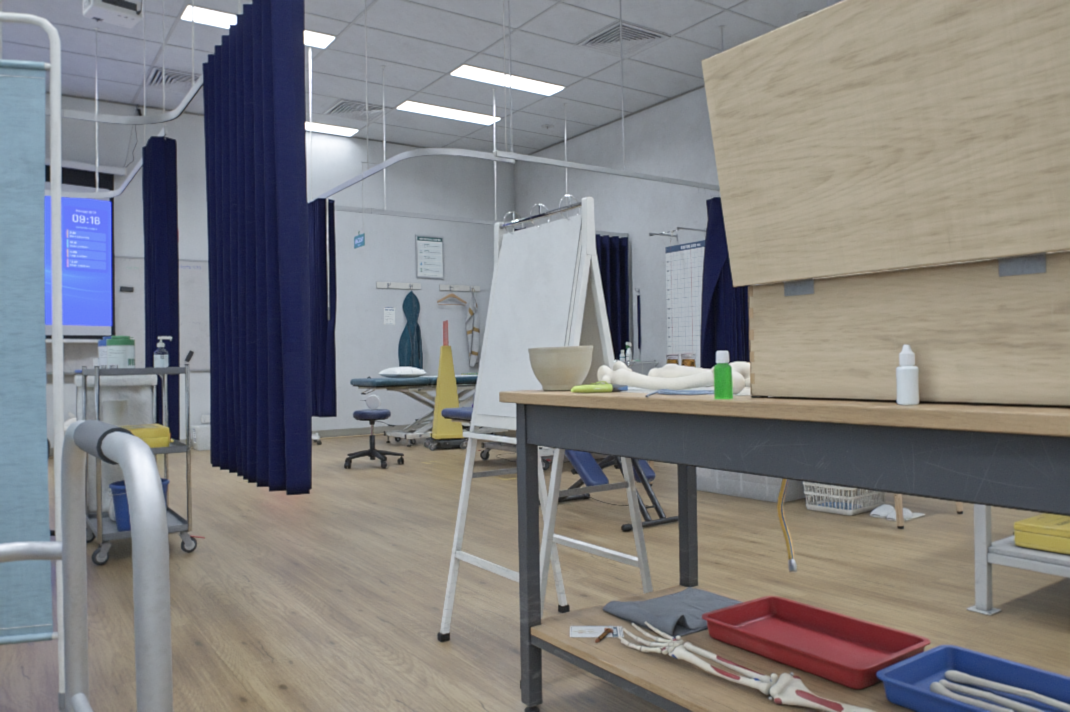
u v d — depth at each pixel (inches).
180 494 214.90
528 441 77.12
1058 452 38.84
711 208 253.63
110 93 311.23
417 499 201.02
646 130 344.66
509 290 99.63
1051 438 39.10
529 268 96.75
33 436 72.56
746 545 145.24
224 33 257.67
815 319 52.62
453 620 106.22
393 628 103.39
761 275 54.09
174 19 246.11
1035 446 39.71
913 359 45.80
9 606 71.80
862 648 69.11
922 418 43.17
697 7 245.63
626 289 351.60
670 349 333.81
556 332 89.69
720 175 55.34
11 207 72.28
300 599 116.84
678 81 311.80
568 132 379.56
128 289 321.66
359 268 379.92
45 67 72.98
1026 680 59.26
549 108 342.62
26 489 72.35
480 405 100.32
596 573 128.33
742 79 52.36
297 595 118.90
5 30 250.33
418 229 397.94
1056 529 99.90
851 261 48.40
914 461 45.00
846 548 141.25
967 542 143.46
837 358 51.29
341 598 117.05
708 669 63.61
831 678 62.40
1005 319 42.71
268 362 109.23
